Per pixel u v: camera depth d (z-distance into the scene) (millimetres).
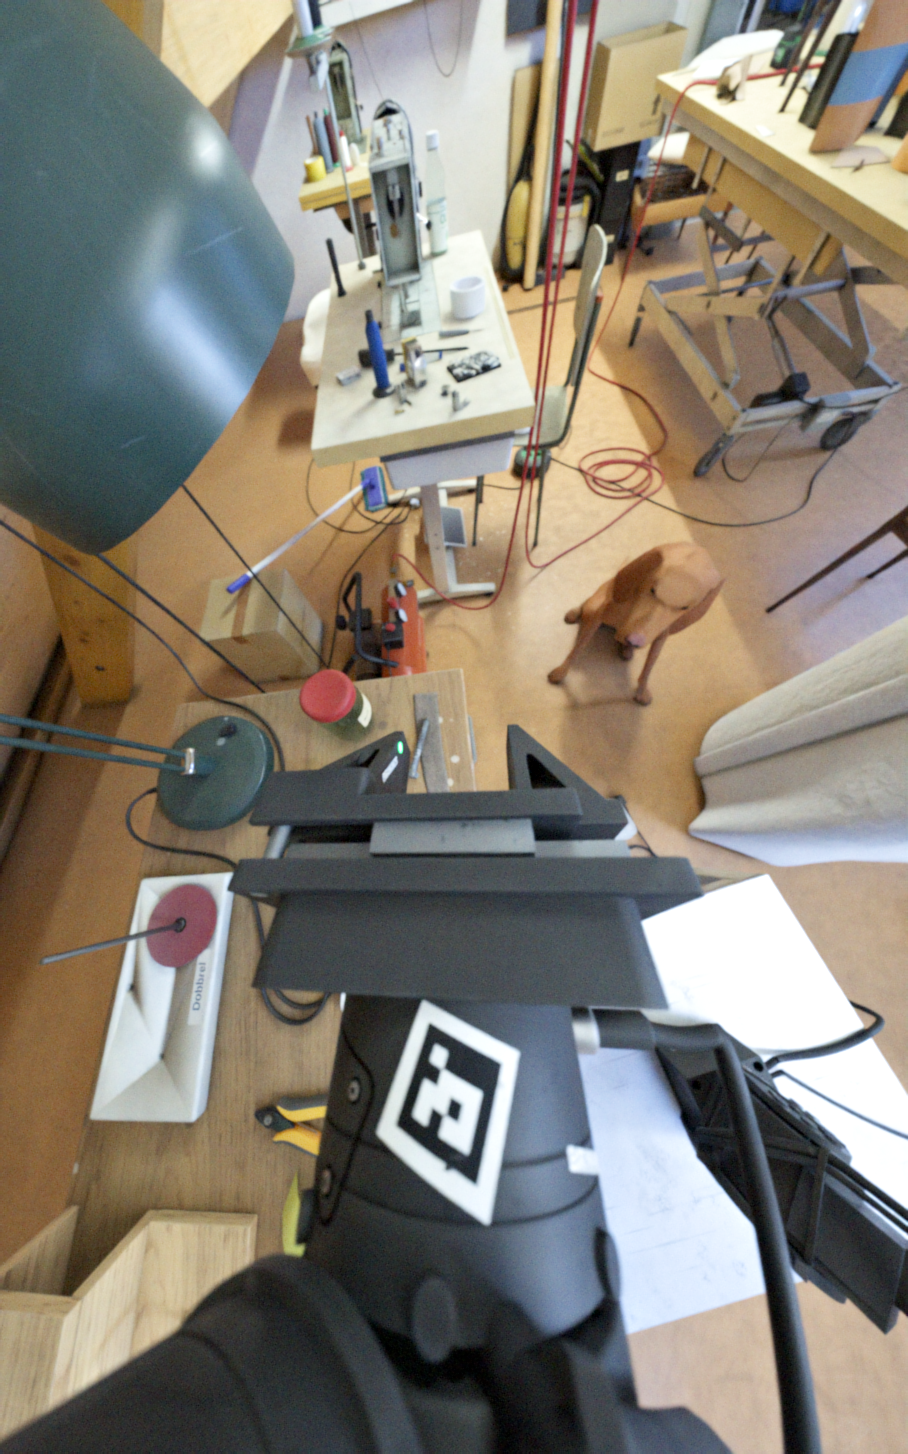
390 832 77
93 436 81
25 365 70
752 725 947
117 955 1181
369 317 685
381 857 77
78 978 1170
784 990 394
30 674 1449
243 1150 295
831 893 986
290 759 429
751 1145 69
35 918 1268
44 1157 996
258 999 337
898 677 591
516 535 1651
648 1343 734
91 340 71
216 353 82
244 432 2327
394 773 114
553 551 1585
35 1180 978
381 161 671
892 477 1489
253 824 84
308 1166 286
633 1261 334
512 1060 54
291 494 2003
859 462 1543
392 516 1817
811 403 1371
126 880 1277
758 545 1451
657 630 733
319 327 1739
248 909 369
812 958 401
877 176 861
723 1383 702
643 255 2503
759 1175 67
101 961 1181
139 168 66
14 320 66
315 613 1532
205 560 1889
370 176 679
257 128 2100
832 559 1381
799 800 756
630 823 923
